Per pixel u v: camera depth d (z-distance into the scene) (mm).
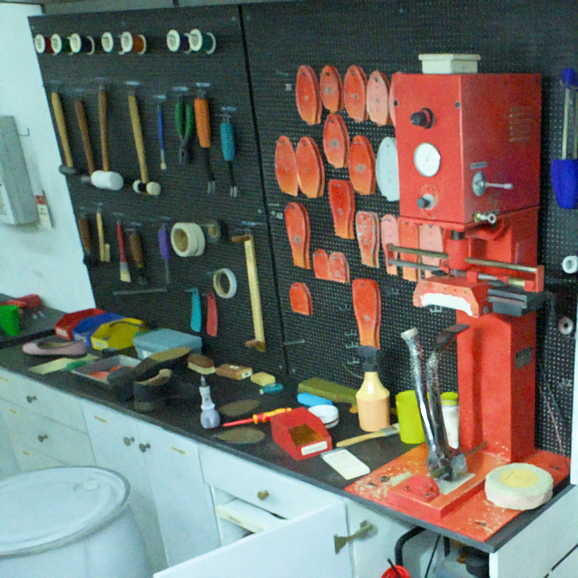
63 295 3288
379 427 2217
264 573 1833
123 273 2872
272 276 2457
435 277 1745
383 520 2084
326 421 2223
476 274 1691
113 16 2430
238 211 2437
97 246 2952
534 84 1660
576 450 1899
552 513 1908
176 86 2385
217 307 2674
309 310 2411
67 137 2784
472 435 2012
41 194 3096
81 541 1939
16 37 2806
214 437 2183
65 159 2861
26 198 3107
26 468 2960
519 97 1626
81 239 2997
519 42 1717
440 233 2001
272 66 2141
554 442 2069
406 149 1584
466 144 1518
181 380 2415
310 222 2277
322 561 1943
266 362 2633
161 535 2543
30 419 2780
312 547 1907
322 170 2165
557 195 1721
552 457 2056
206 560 1714
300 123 2159
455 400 2116
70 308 3295
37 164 3033
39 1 2514
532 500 1803
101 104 2582
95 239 2942
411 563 2244
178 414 2326
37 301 3355
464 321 1889
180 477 2337
